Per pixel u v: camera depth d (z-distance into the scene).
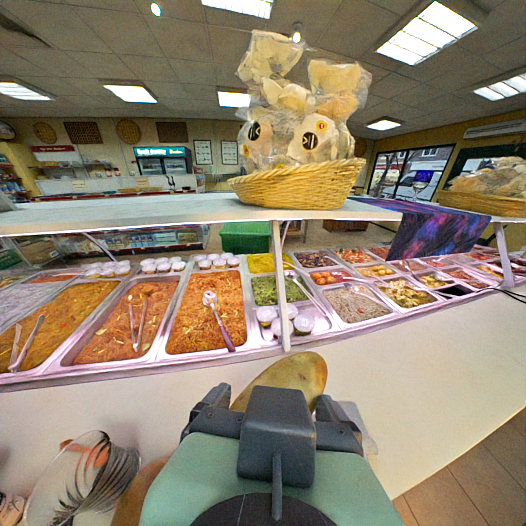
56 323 0.511
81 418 0.264
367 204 0.579
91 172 3.631
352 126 3.796
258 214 0.365
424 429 0.267
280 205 0.380
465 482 0.581
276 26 1.253
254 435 0.054
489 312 0.548
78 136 3.211
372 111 2.833
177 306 0.662
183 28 1.266
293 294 0.762
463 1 0.885
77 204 0.481
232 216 0.354
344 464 0.058
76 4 0.996
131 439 0.248
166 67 1.784
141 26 1.220
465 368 0.367
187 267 0.947
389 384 0.345
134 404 0.295
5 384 0.297
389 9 1.027
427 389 0.330
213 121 3.721
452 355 0.401
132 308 0.674
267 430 0.055
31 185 3.092
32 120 2.877
